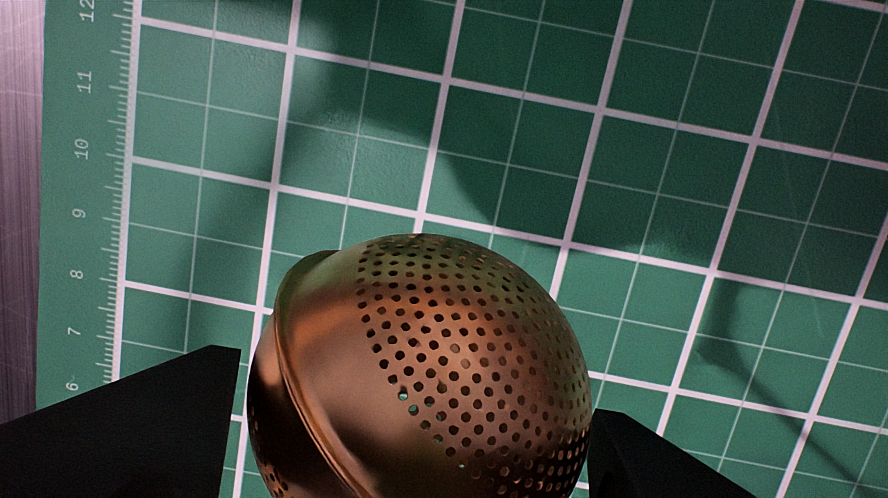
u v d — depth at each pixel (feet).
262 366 0.532
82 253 0.786
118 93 0.732
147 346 0.816
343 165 0.742
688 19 0.682
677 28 0.685
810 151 0.712
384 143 0.733
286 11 0.700
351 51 0.707
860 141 0.707
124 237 0.778
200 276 0.787
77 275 0.794
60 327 0.814
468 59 0.704
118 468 0.450
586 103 0.710
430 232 0.758
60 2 0.709
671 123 0.711
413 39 0.701
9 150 0.765
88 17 0.711
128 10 0.707
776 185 0.724
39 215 0.785
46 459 0.446
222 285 0.788
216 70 0.720
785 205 0.729
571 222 0.746
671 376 0.792
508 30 0.694
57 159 0.756
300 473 0.512
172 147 0.746
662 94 0.704
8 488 0.422
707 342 0.777
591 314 0.775
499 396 0.502
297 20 0.701
